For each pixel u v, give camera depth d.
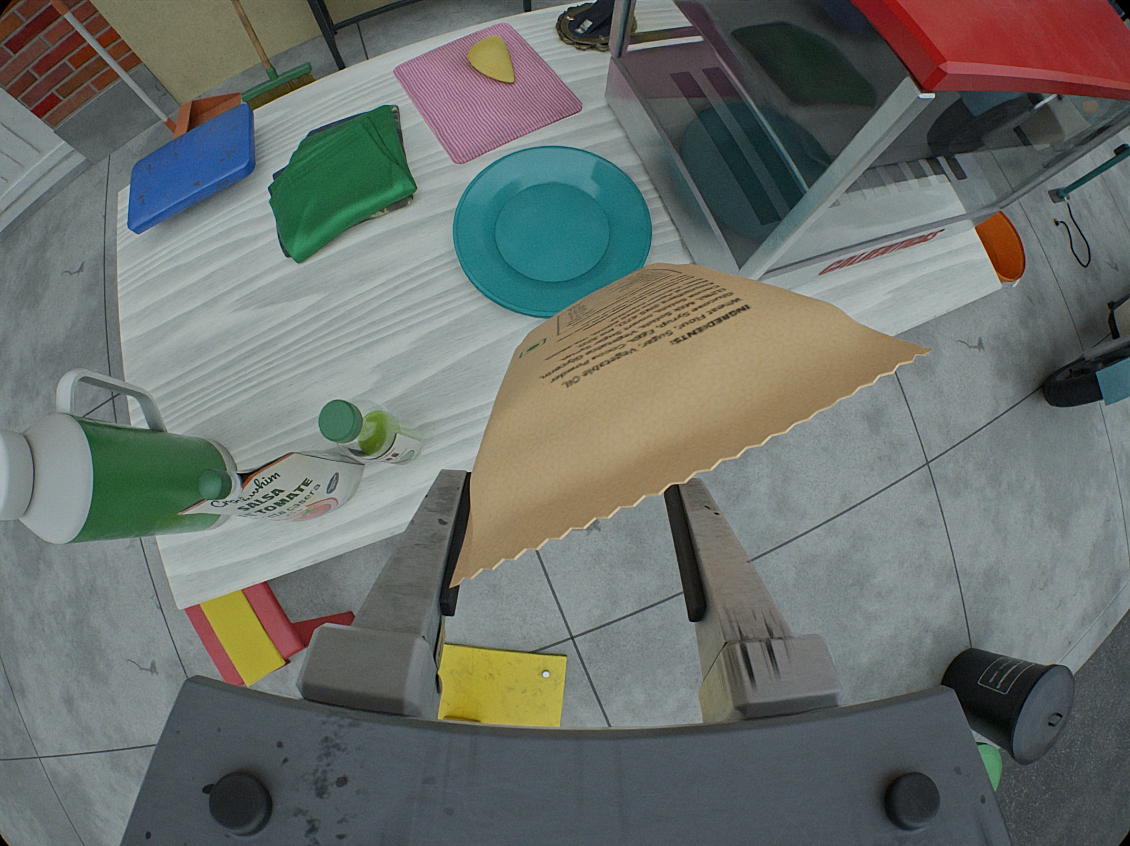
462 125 0.513
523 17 0.544
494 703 1.178
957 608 1.255
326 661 0.057
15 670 1.089
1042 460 1.328
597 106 0.526
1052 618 1.257
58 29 0.764
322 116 0.516
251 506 0.342
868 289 0.510
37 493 0.216
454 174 0.508
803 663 0.059
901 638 1.240
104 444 0.275
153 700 1.131
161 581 1.185
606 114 0.525
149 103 1.119
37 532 0.229
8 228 1.306
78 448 0.248
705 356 0.080
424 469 0.469
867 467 1.299
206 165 0.446
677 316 0.092
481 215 0.479
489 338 0.486
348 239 0.495
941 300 0.514
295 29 1.355
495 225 0.487
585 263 0.485
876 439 1.310
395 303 0.488
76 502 0.241
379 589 0.070
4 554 1.148
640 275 0.158
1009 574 1.273
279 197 0.483
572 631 1.222
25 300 1.273
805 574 1.257
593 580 1.240
